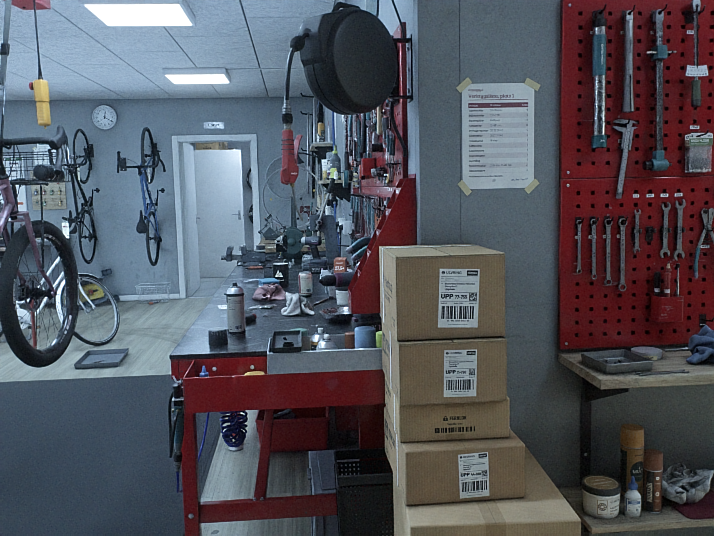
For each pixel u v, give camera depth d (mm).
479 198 2028
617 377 1818
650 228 2055
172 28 5122
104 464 3687
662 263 2078
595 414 2132
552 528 1624
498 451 1717
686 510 1968
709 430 2169
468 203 2027
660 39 1972
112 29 5109
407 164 2200
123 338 6868
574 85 1997
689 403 2154
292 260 5016
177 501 3228
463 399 1719
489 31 1978
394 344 1765
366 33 1901
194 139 9074
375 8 2839
